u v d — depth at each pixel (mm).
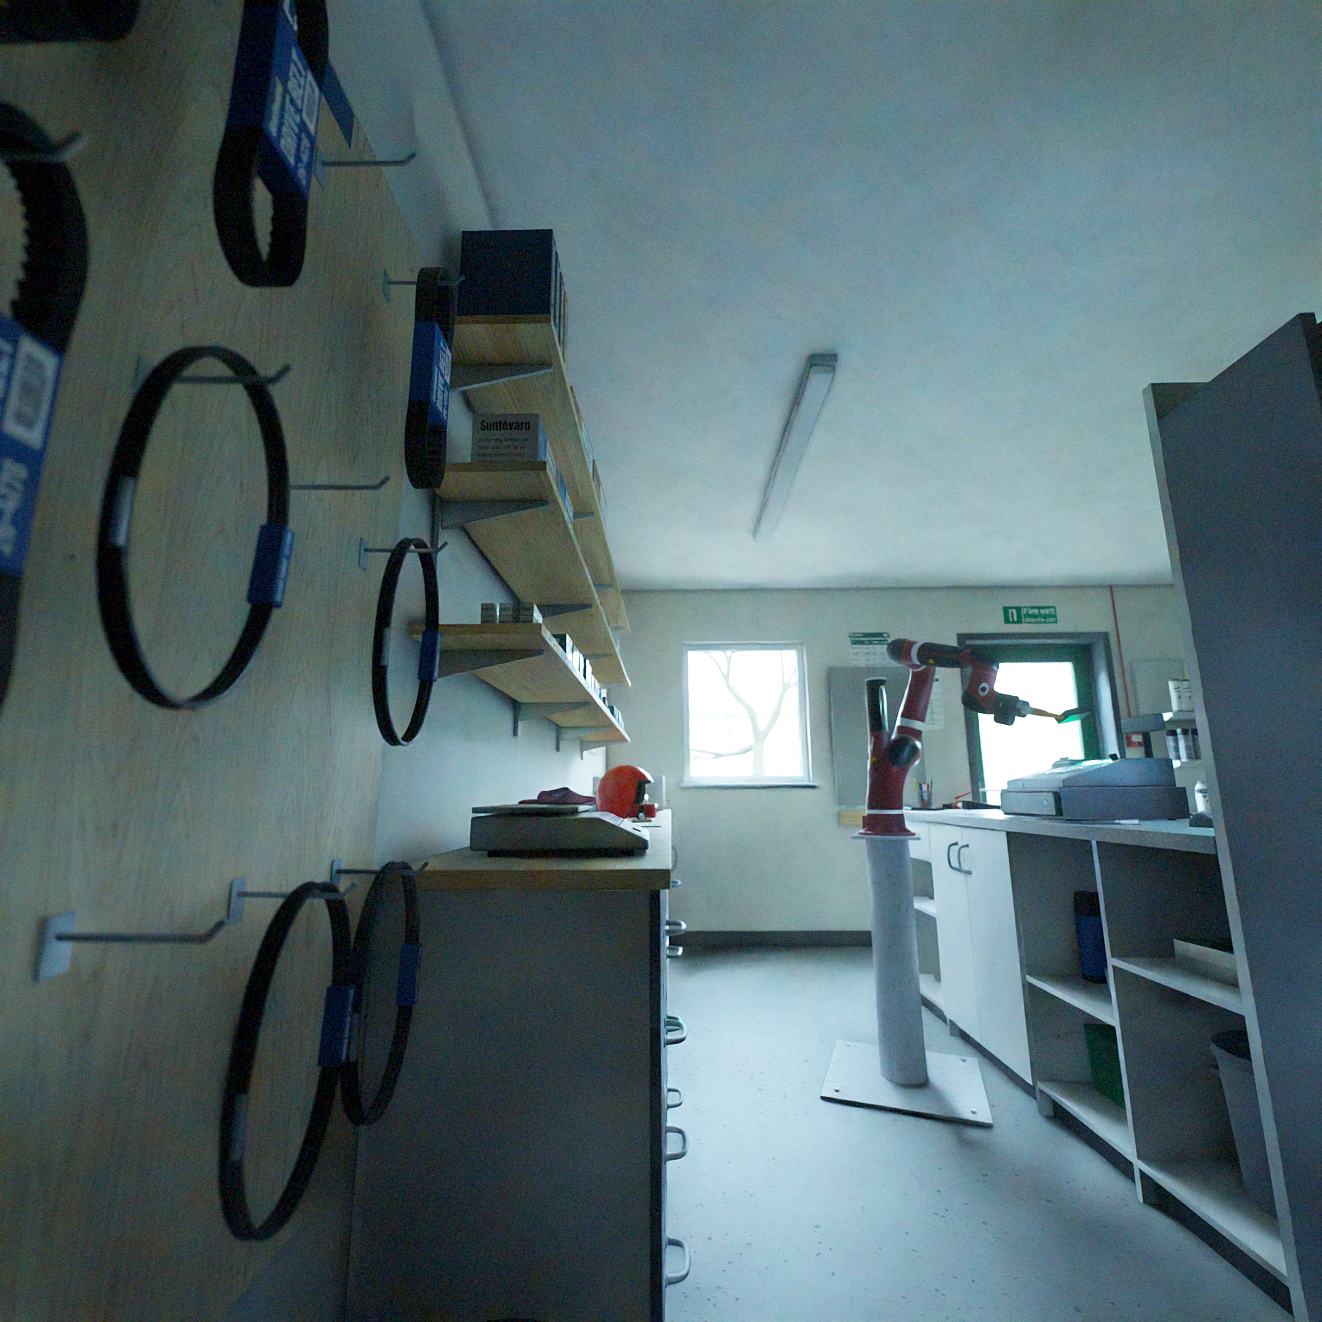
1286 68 1326
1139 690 4487
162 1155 540
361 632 896
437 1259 885
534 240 1313
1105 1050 1908
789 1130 1932
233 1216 513
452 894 976
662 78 1338
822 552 3992
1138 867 1729
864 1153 1807
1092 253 1780
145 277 529
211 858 600
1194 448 1370
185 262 574
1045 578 4503
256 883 665
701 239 1728
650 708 4550
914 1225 1506
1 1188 410
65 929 453
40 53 442
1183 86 1359
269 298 695
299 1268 774
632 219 1667
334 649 823
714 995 3220
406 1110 921
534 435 1186
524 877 979
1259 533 1221
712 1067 2377
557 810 1174
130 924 510
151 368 532
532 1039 936
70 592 461
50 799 445
